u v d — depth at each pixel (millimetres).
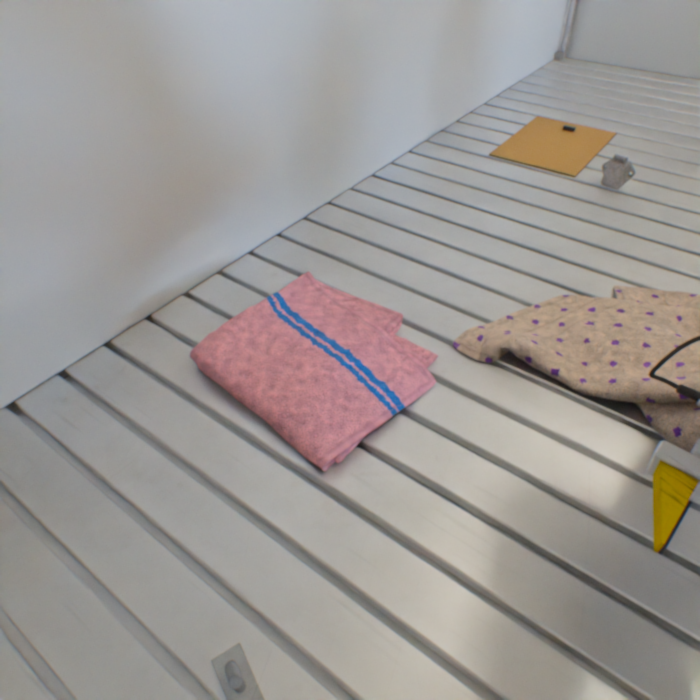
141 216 610
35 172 501
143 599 423
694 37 1223
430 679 379
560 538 452
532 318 650
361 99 837
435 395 570
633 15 1267
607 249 764
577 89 1228
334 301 642
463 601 417
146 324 663
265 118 698
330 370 558
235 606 429
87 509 481
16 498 500
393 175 938
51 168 511
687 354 550
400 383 561
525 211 840
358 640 398
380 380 561
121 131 551
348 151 864
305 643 397
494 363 610
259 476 502
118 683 381
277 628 407
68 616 415
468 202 864
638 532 455
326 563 441
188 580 433
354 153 879
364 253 766
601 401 559
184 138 614
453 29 963
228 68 623
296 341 592
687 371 529
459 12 957
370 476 499
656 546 329
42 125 490
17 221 506
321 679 391
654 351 567
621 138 1029
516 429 535
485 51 1089
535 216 829
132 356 625
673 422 504
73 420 556
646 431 536
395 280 719
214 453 522
